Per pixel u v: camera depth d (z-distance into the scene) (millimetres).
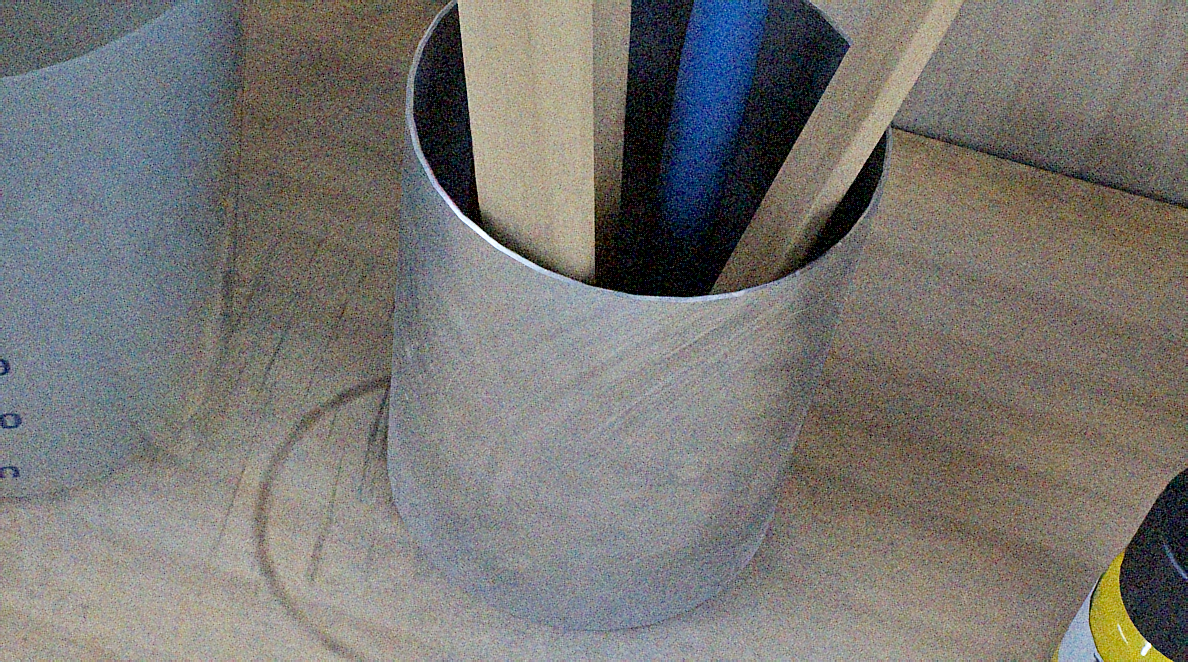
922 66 296
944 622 392
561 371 318
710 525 360
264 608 380
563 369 317
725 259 395
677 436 331
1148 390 429
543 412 328
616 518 349
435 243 318
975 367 428
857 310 433
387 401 409
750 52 329
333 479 397
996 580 399
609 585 367
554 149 279
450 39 336
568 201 289
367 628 380
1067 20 431
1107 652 351
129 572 382
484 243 305
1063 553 404
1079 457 417
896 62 297
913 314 434
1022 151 463
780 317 313
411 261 332
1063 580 400
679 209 359
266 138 444
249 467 397
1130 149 454
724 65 329
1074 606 397
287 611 380
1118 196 459
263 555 386
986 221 451
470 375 332
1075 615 396
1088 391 427
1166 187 460
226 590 381
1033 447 418
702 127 341
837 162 314
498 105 281
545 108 272
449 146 360
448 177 367
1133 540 346
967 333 433
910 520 405
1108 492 413
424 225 319
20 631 373
